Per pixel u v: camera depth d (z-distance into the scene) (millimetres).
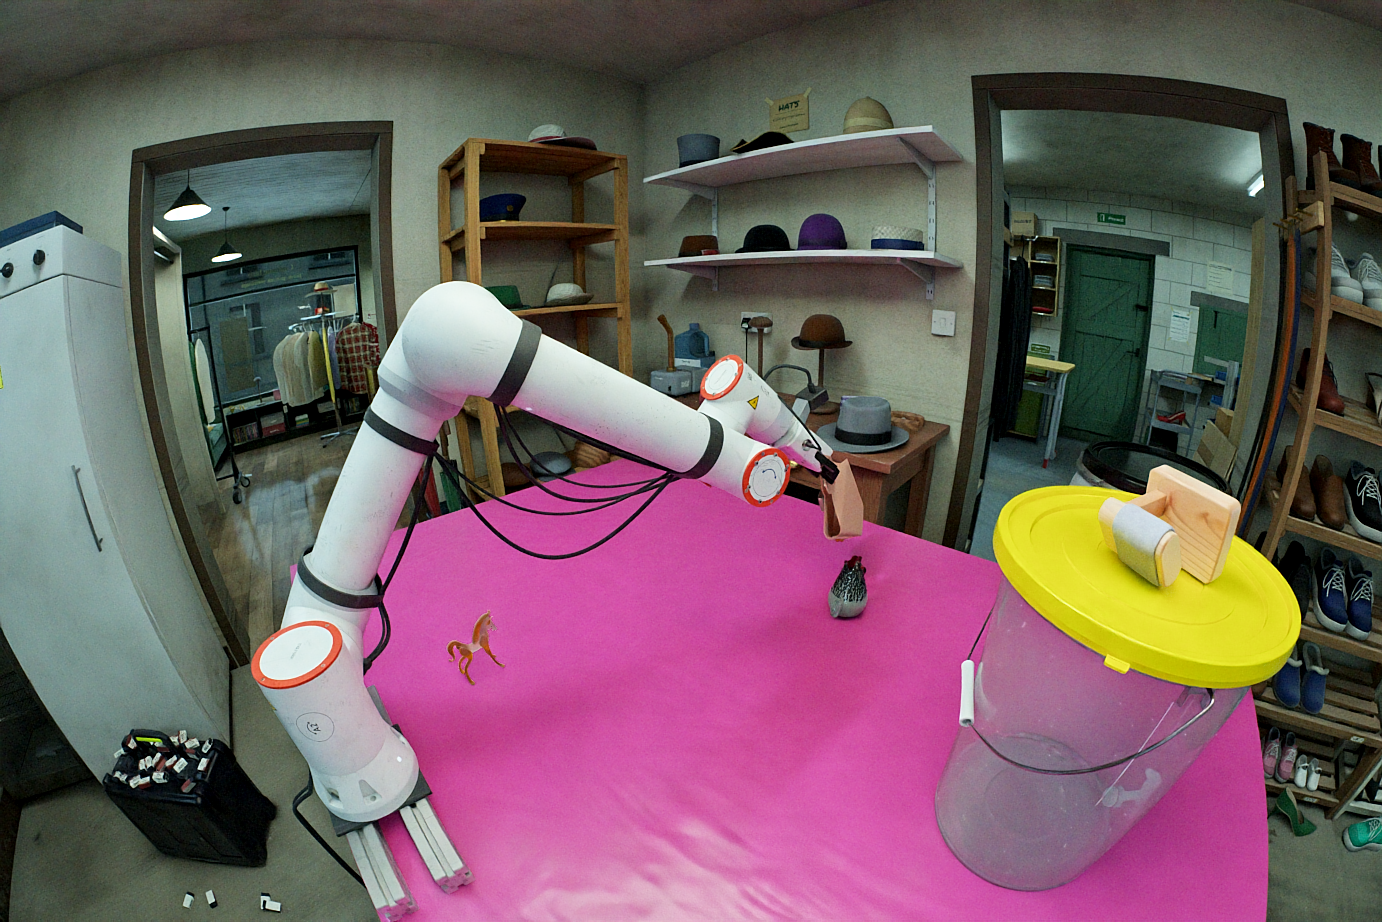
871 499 1378
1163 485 325
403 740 488
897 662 748
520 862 416
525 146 1531
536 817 479
